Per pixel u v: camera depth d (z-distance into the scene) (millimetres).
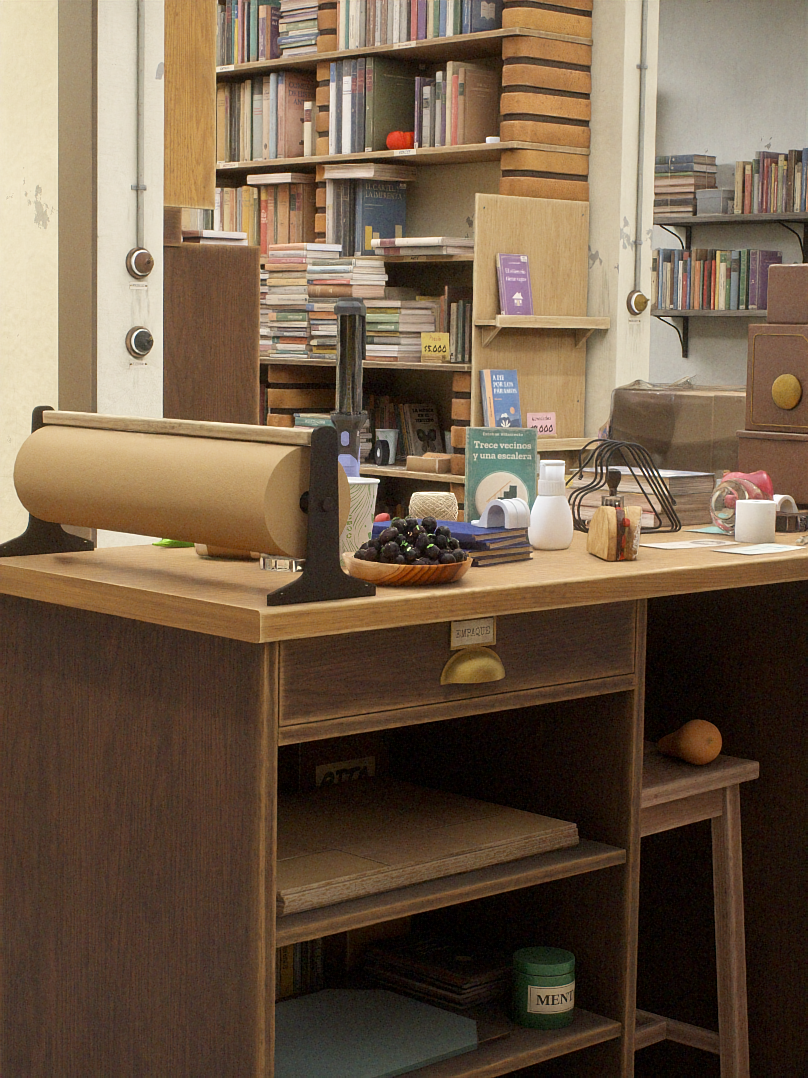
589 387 6536
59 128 5160
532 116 6299
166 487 2426
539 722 2847
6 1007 2732
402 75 6823
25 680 2651
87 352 5125
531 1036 2706
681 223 8400
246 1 7235
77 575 2518
